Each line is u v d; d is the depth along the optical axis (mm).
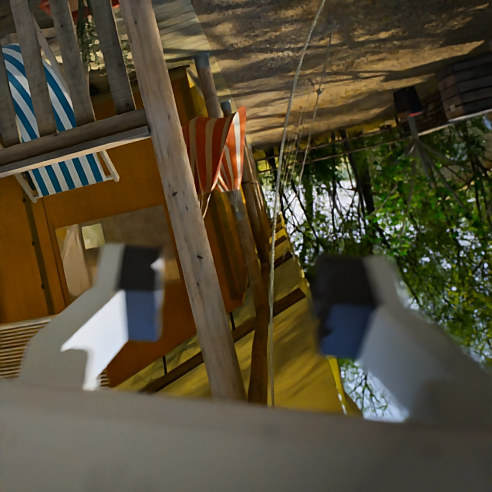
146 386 5239
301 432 84
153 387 4797
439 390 95
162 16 3439
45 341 112
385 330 110
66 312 119
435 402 93
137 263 129
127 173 4963
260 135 12534
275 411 88
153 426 87
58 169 3092
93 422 89
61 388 96
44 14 2998
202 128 2766
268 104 8094
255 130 11255
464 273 15642
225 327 1804
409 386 108
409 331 106
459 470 77
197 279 1811
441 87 8644
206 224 4722
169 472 81
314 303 130
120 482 81
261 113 8916
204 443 84
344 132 16068
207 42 4225
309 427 85
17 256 5344
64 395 94
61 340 112
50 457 85
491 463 77
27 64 2098
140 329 130
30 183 3666
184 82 4775
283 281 5801
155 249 132
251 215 6927
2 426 90
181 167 1834
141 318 128
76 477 82
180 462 82
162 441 85
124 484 81
